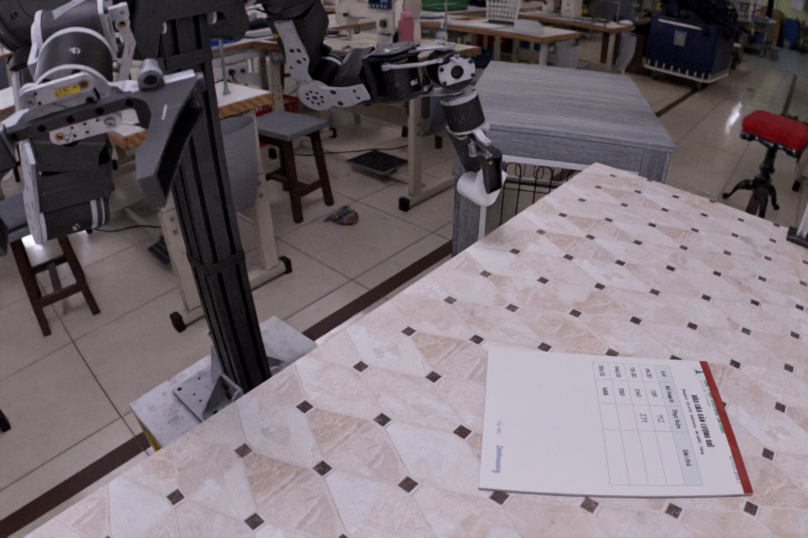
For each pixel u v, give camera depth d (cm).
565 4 401.1
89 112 27.0
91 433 130.5
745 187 258.8
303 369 61.5
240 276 72.4
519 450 50.9
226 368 80.2
